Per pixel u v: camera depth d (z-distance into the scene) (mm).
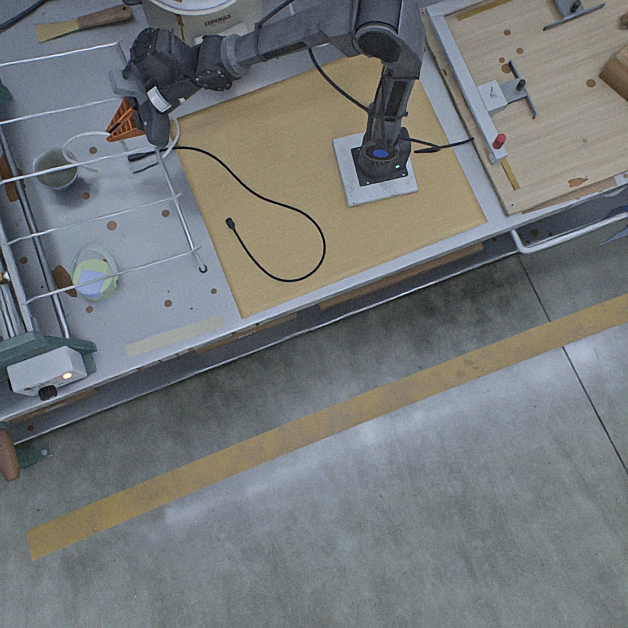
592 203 1926
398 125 1051
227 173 1253
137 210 1234
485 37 1308
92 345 1151
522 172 1242
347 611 1833
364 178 1232
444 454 1932
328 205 1238
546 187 1235
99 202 1237
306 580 1851
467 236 1224
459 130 1275
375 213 1235
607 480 1919
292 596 1841
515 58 1297
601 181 1249
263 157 1261
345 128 1276
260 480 1912
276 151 1264
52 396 1087
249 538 1875
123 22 1326
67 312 1187
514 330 2020
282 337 1829
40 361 1061
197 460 1924
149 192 1243
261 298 1194
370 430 1946
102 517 1888
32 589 1847
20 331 1090
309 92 1293
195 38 1212
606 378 1987
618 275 2063
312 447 1934
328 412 1958
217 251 1216
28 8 1322
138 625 1825
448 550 1871
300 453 1930
